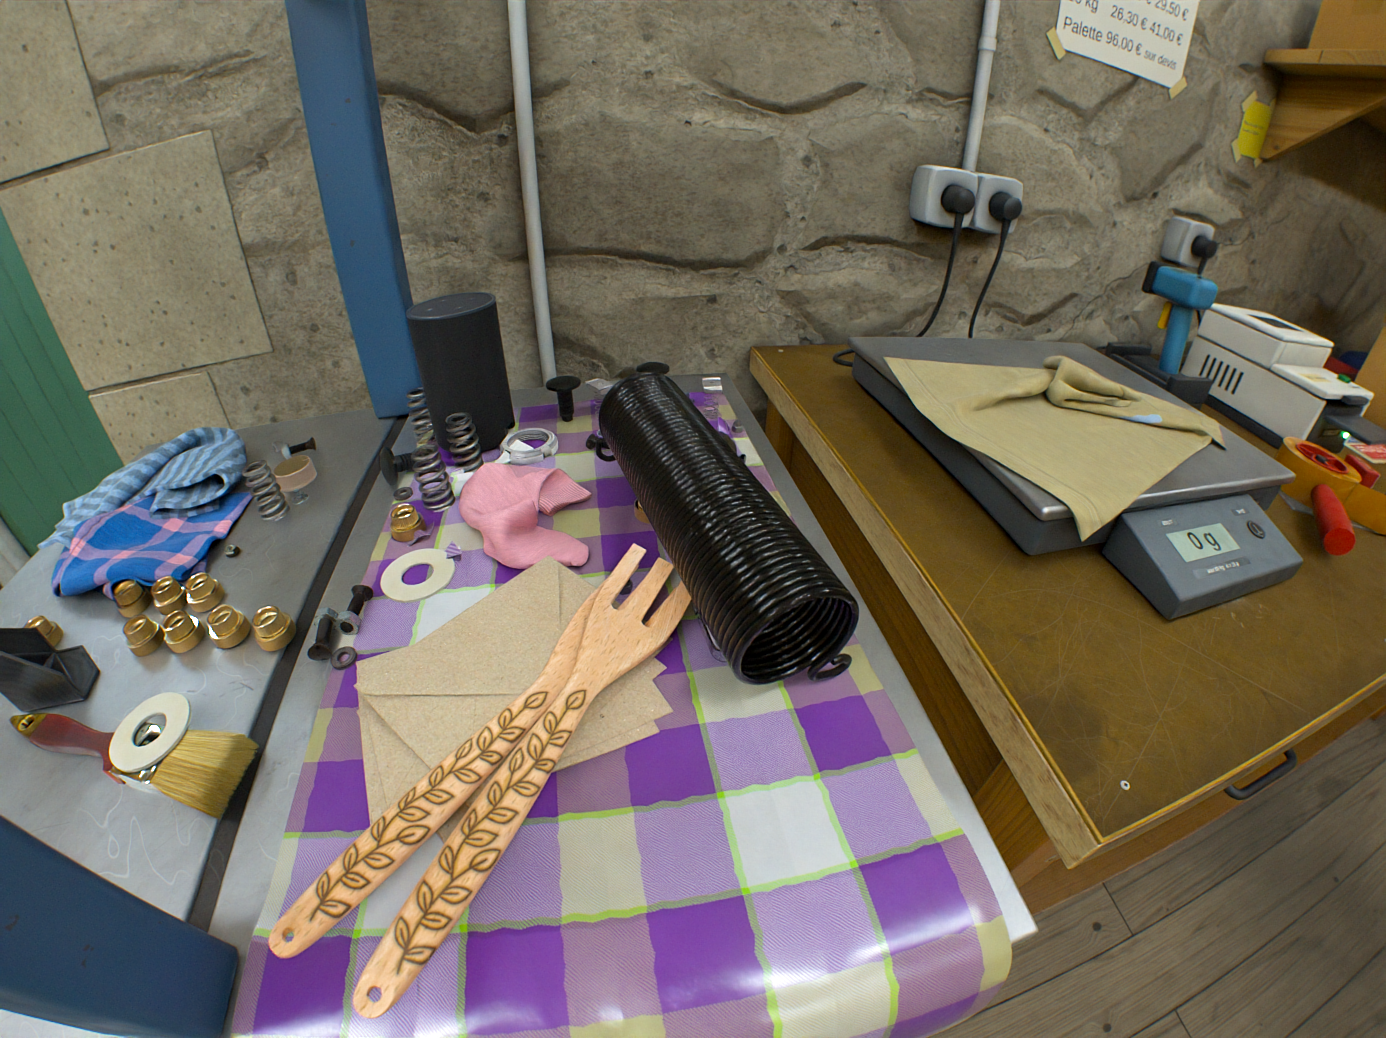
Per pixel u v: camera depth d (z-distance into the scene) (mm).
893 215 729
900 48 585
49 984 98
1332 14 509
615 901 227
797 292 780
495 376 519
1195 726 291
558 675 309
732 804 271
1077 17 567
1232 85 637
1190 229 754
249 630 351
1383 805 920
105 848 210
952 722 477
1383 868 801
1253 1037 625
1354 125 690
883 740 301
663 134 617
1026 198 736
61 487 1309
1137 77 626
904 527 464
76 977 107
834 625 320
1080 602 389
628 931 214
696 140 628
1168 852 948
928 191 671
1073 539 412
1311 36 552
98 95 410
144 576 360
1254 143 703
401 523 427
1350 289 956
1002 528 465
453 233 638
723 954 206
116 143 448
